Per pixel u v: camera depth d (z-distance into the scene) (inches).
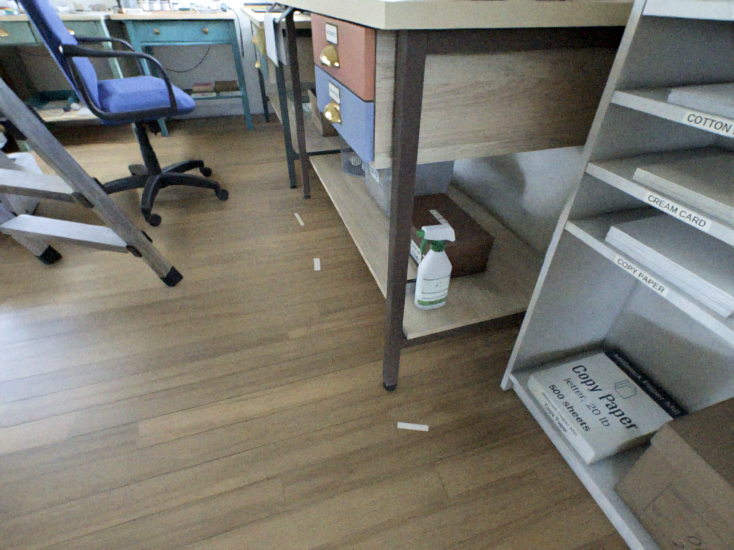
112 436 37.47
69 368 44.09
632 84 23.60
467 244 41.71
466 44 22.92
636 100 22.23
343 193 62.50
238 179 87.63
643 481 27.77
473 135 28.77
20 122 34.94
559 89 28.76
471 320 38.92
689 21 22.27
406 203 28.25
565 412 34.11
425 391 41.83
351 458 35.82
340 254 63.28
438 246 35.84
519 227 54.05
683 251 23.40
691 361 33.66
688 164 24.00
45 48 107.36
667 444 25.24
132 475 34.50
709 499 23.19
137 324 49.88
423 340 38.54
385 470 34.94
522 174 51.45
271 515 31.92
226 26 101.55
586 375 37.41
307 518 31.75
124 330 49.00
